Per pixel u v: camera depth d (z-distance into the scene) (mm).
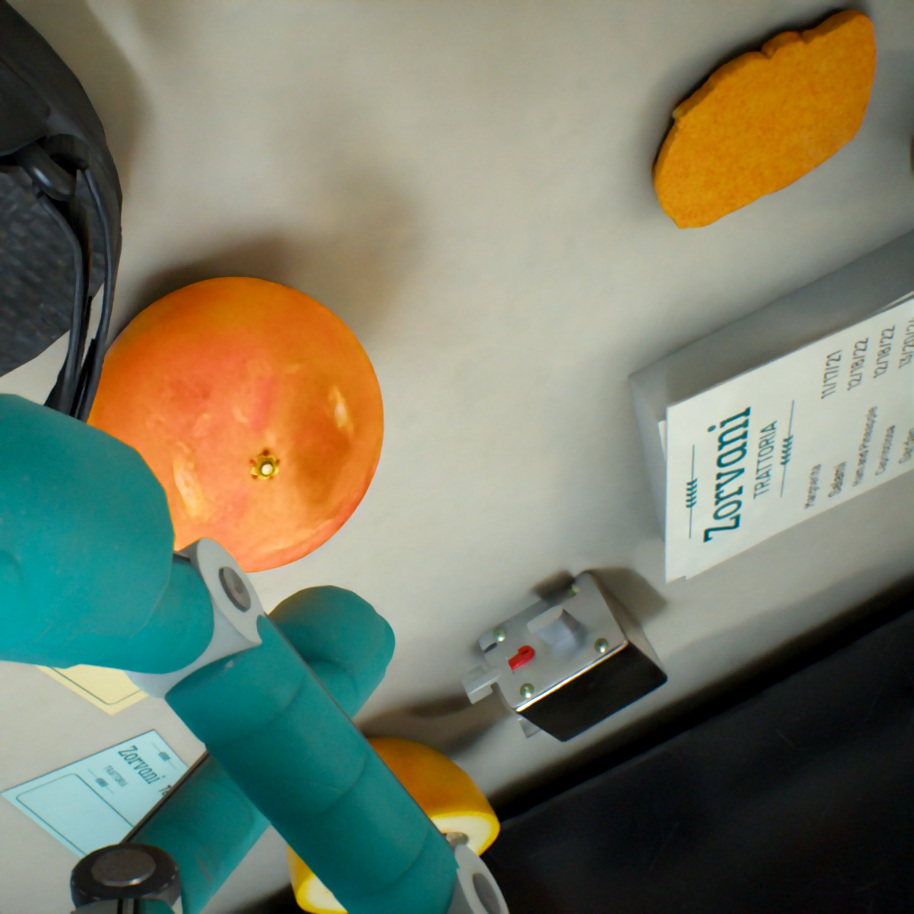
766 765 546
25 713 432
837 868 514
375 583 437
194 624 146
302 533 303
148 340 296
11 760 451
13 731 438
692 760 559
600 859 552
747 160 336
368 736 515
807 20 317
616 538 464
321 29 280
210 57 277
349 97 294
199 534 298
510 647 476
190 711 153
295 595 264
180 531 298
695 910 526
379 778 160
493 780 584
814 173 358
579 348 381
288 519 299
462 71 298
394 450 389
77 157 212
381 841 158
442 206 326
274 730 153
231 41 275
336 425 297
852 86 328
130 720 454
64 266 270
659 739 612
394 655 475
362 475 306
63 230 215
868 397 412
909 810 514
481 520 429
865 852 513
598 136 325
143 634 138
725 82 314
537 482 424
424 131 308
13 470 120
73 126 247
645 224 352
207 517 295
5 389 326
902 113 352
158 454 292
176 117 285
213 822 201
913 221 388
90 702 438
